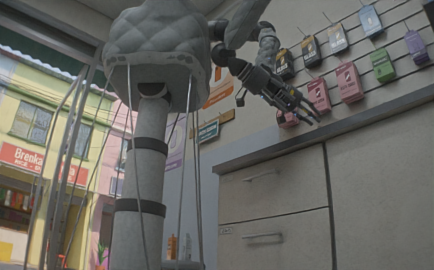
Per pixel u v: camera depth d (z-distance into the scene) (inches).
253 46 82.14
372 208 28.96
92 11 106.22
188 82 36.36
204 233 71.73
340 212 31.63
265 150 41.86
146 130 34.07
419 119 27.92
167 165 95.22
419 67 44.01
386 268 25.43
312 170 36.39
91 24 104.34
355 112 51.44
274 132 65.91
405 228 25.52
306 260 32.55
